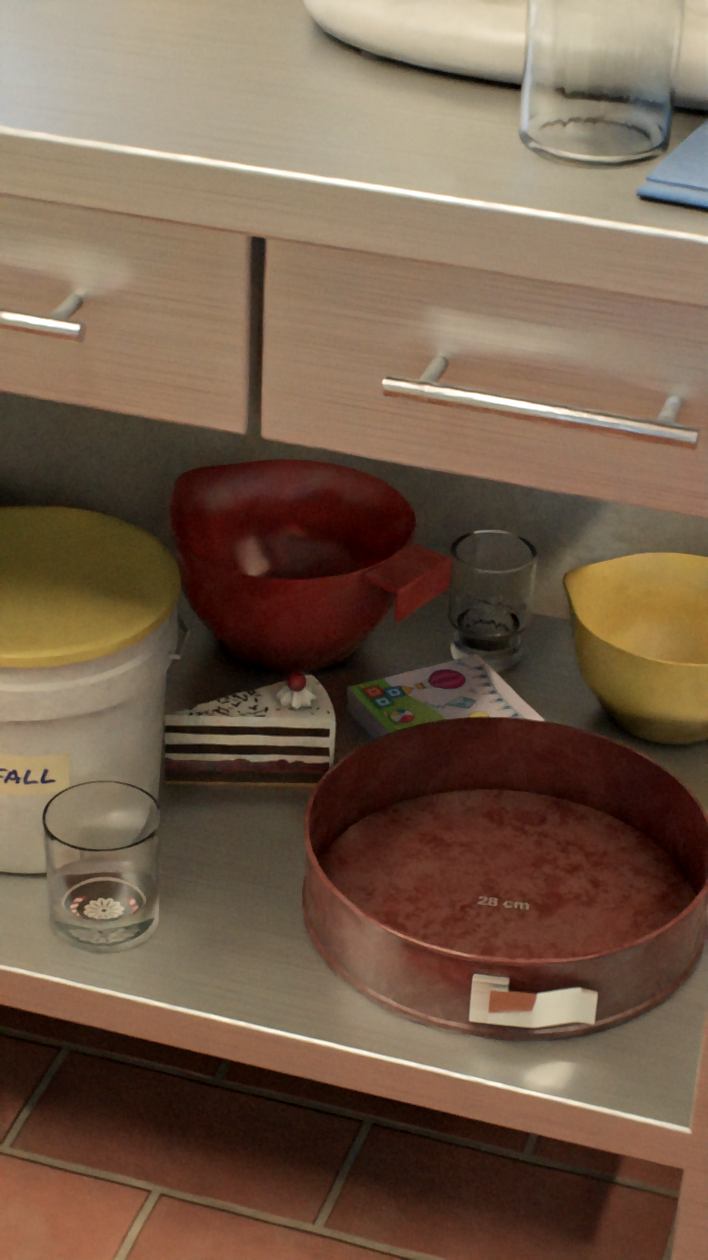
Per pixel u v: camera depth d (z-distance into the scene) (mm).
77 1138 1945
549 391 1388
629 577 2071
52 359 1475
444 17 1447
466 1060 1688
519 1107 1672
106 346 1460
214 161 1345
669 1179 1932
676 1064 1692
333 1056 1699
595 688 1992
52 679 1742
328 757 1933
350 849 1875
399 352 1404
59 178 1376
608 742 1896
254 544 2169
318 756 1932
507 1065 1685
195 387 1455
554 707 2054
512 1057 1692
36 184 1382
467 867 1862
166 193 1361
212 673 2077
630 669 1947
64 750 1779
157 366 1456
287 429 1451
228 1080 2007
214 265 1412
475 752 1928
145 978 1747
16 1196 1891
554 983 1686
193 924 1799
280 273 1402
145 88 1432
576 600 2043
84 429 2286
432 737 1911
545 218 1302
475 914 1815
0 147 1377
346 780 1872
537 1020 1686
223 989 1740
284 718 1913
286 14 1551
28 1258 1838
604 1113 1652
